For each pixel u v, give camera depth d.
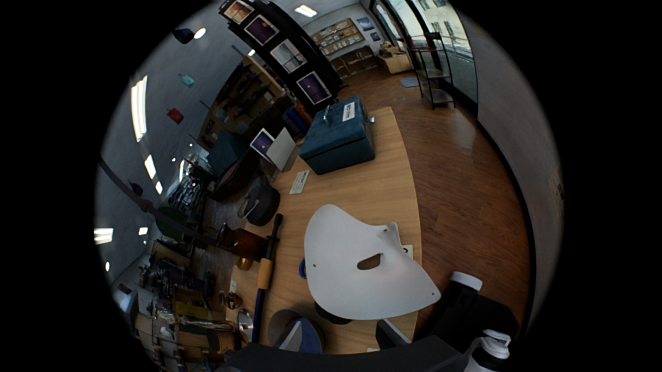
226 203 3.393
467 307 0.309
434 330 0.355
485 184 0.600
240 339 0.244
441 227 0.714
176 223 0.716
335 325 0.179
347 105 0.325
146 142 0.811
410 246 0.184
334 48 2.505
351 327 0.167
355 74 3.212
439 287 0.567
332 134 0.281
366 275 0.171
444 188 0.796
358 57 2.653
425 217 0.803
